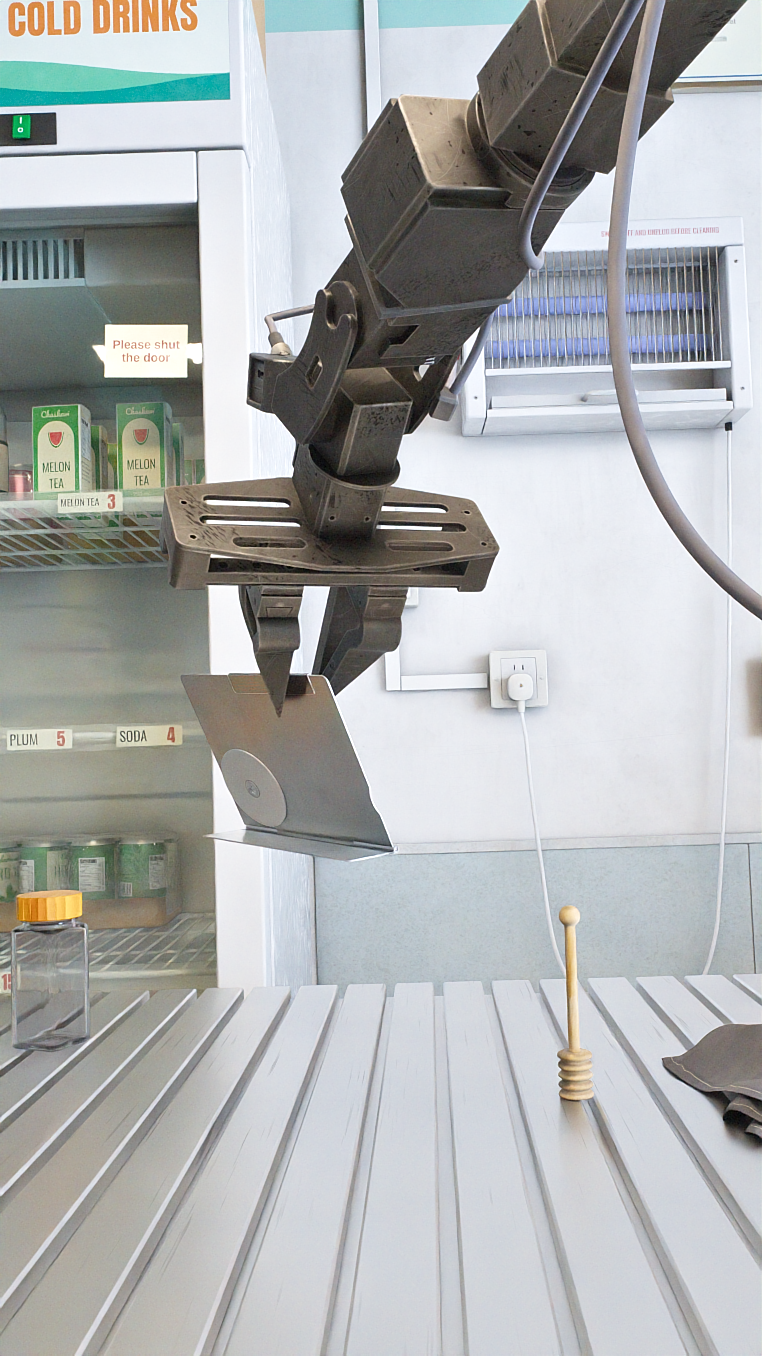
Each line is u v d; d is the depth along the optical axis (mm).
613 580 1859
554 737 1845
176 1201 581
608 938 1822
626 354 285
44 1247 516
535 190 360
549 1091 717
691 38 344
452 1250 525
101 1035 912
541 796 1839
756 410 1875
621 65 350
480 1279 469
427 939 1824
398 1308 447
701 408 1764
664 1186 560
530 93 351
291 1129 700
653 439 1873
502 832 1836
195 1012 968
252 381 593
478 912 1826
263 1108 702
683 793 1838
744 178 1898
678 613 1856
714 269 1839
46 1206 561
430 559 536
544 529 1865
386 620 560
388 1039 861
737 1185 558
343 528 527
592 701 1848
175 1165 610
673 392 1770
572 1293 458
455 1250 525
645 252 1796
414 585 554
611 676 1850
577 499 1868
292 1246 506
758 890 1826
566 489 1869
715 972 1818
